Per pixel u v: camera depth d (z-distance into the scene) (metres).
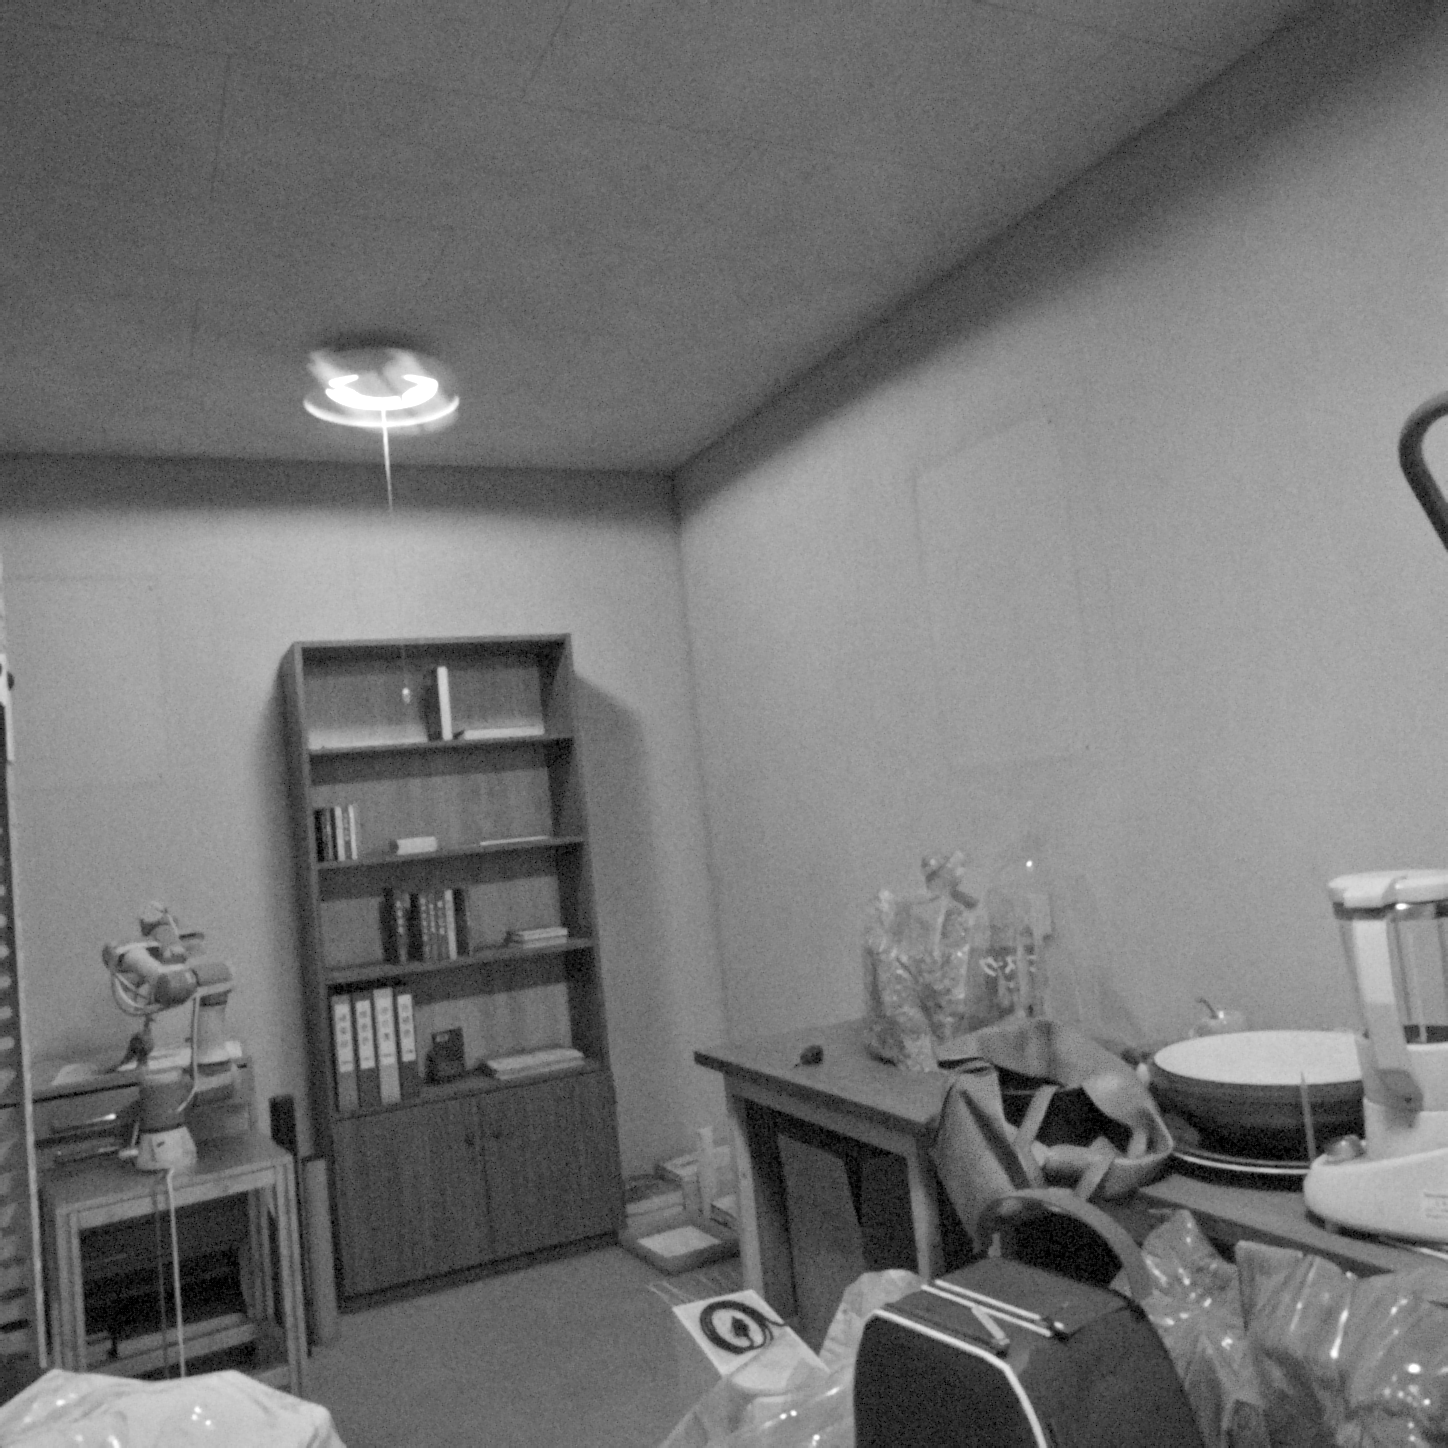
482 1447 2.580
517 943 3.799
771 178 2.435
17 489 3.551
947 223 2.704
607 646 4.264
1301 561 2.127
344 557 3.920
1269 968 2.236
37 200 2.250
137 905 3.563
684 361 3.369
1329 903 2.116
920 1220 2.108
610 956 4.147
